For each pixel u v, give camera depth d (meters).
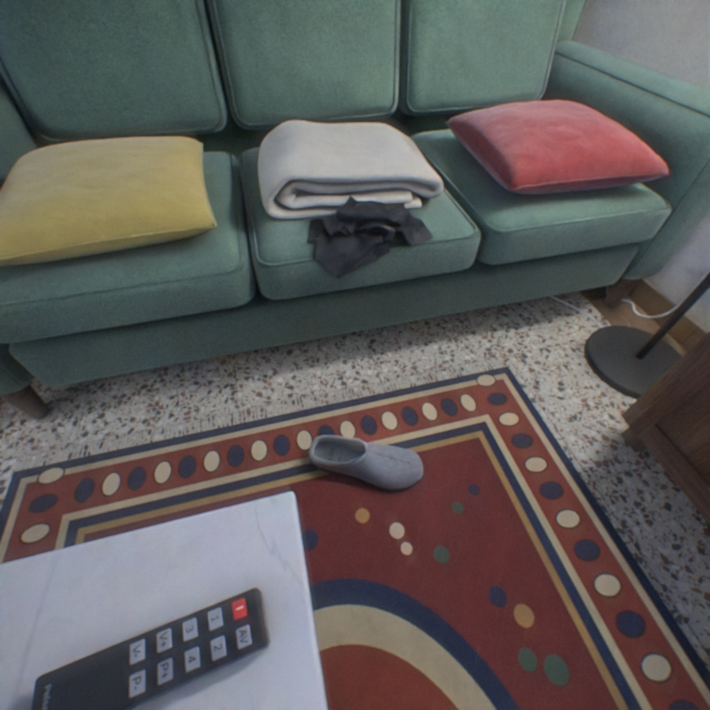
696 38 0.996
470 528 0.816
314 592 0.737
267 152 0.883
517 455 0.927
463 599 0.732
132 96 0.985
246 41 0.975
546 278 1.031
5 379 0.812
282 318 0.893
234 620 0.327
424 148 1.123
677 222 0.982
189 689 0.315
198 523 0.400
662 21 1.067
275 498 0.418
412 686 0.649
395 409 1.009
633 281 1.187
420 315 1.012
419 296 0.956
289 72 1.028
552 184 0.831
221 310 0.852
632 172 0.854
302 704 0.310
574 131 0.850
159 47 0.942
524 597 0.735
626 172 0.852
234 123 1.186
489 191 0.925
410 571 0.762
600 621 0.712
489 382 1.070
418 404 1.020
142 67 0.959
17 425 0.972
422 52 1.085
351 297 0.903
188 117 1.044
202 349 0.902
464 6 1.040
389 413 1.001
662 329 1.011
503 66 1.160
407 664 0.668
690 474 0.773
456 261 0.858
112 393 1.039
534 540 0.802
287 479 0.882
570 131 0.850
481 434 0.963
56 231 0.645
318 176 0.765
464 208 0.925
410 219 0.833
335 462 0.854
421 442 0.947
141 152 0.768
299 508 0.840
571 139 0.838
